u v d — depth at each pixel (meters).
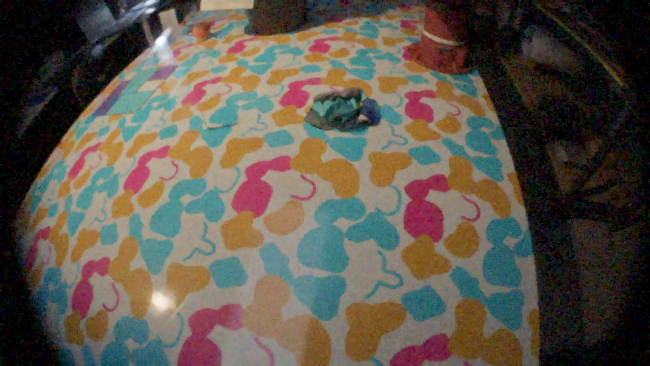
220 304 0.366
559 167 1.198
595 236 1.171
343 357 0.325
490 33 2.887
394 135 0.563
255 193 0.483
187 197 0.480
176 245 0.422
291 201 0.472
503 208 0.454
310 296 0.377
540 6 1.123
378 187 0.486
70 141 0.619
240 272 0.397
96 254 0.401
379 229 0.438
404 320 0.352
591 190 1.101
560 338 0.875
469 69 0.730
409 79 0.695
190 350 0.321
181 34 1.021
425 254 0.410
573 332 0.875
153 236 0.430
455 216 0.448
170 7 1.711
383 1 1.166
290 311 0.364
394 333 0.342
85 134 0.630
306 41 0.845
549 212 1.213
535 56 1.503
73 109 1.118
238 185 0.494
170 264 0.401
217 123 0.601
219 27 1.008
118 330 0.322
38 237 0.411
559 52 1.385
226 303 0.368
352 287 0.384
